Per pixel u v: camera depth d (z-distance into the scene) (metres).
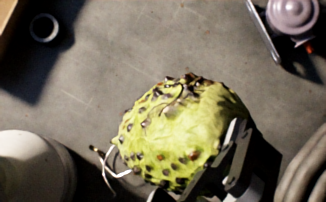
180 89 0.539
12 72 0.819
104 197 0.806
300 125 0.809
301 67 0.814
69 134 0.812
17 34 0.822
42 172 0.671
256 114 0.811
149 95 0.565
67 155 0.766
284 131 0.809
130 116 0.577
